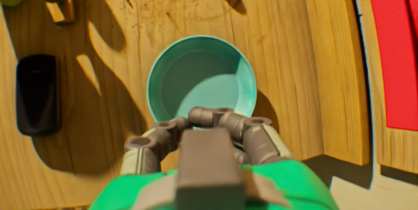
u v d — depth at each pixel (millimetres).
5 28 249
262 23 374
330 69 368
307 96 396
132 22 311
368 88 345
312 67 402
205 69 336
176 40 330
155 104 303
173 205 55
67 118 277
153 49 319
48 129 250
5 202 235
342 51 337
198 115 173
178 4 333
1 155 240
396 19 123
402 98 126
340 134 359
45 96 254
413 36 132
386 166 317
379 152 309
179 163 52
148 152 124
